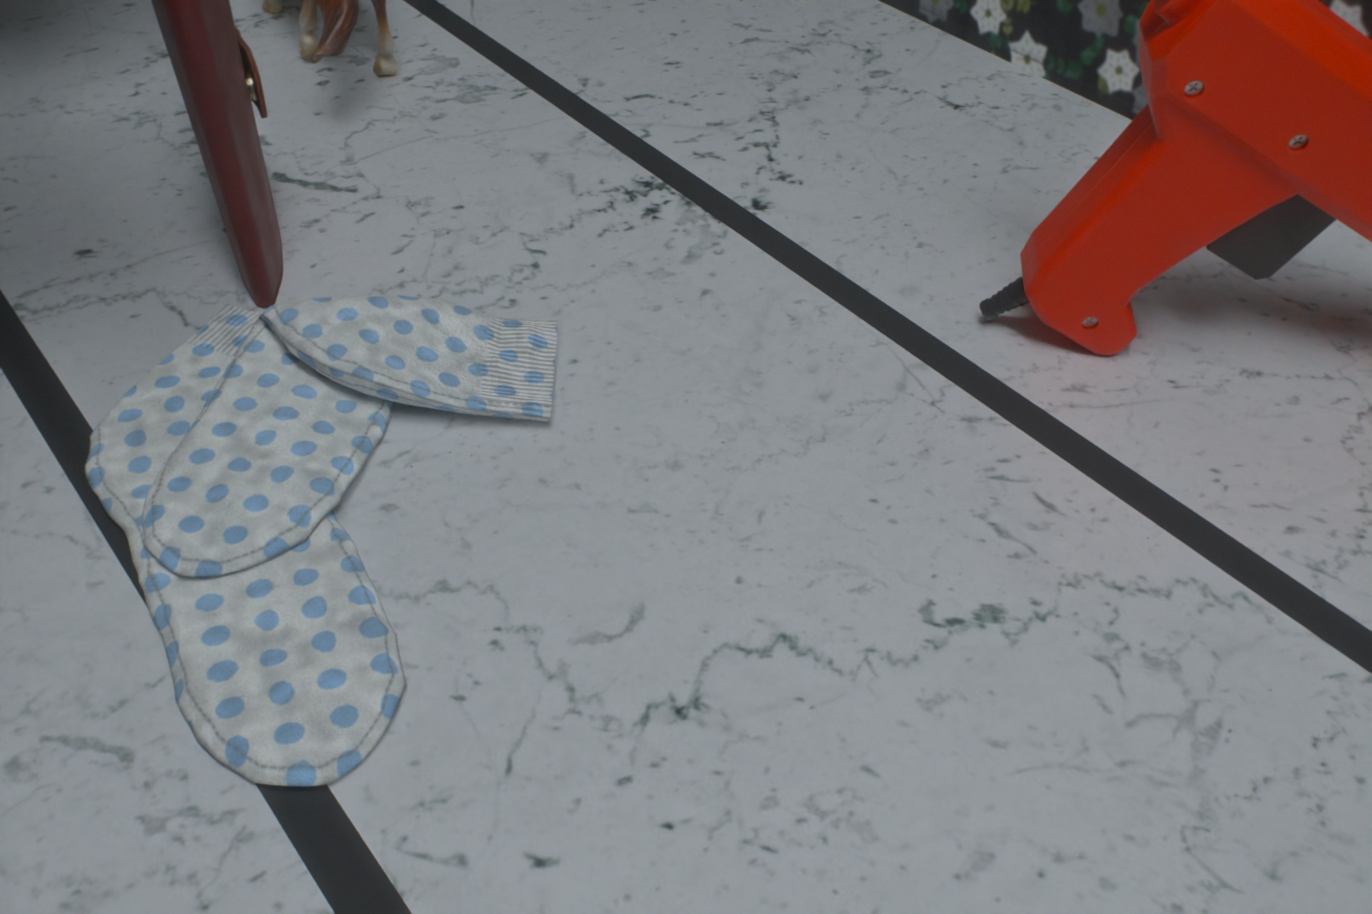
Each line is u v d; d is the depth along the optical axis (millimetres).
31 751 334
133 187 545
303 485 391
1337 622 373
